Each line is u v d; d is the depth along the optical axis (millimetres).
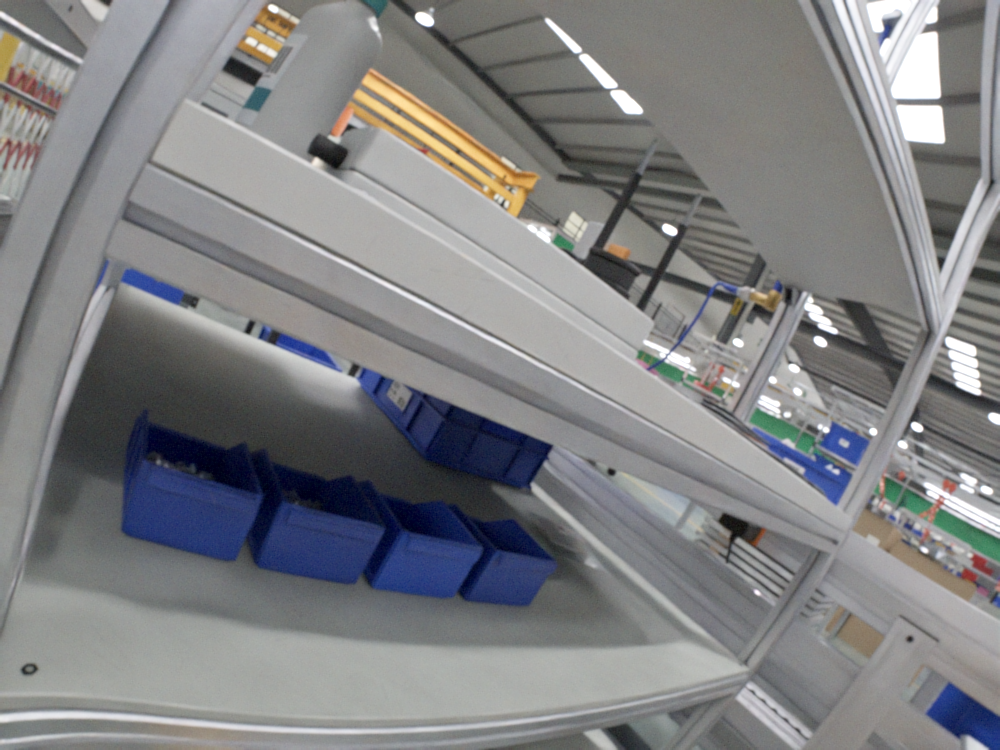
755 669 825
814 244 792
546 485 2422
